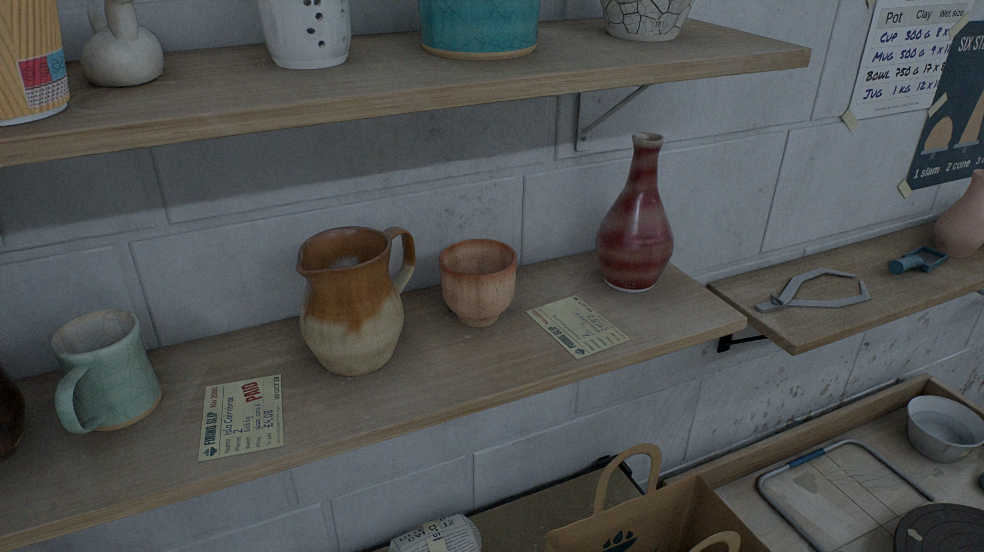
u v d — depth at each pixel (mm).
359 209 741
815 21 894
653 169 753
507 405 994
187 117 416
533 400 1013
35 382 658
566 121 801
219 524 870
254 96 453
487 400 650
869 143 1068
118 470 559
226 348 712
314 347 648
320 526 950
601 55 571
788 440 1326
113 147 405
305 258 636
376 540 1015
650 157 745
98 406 586
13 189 586
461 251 767
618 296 809
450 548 914
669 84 840
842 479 1313
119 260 658
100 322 621
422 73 510
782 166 1004
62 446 582
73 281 645
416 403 639
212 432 600
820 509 1248
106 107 431
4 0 364
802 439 1350
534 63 542
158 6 567
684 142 901
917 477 1313
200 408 629
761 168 985
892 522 1219
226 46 600
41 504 525
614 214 784
